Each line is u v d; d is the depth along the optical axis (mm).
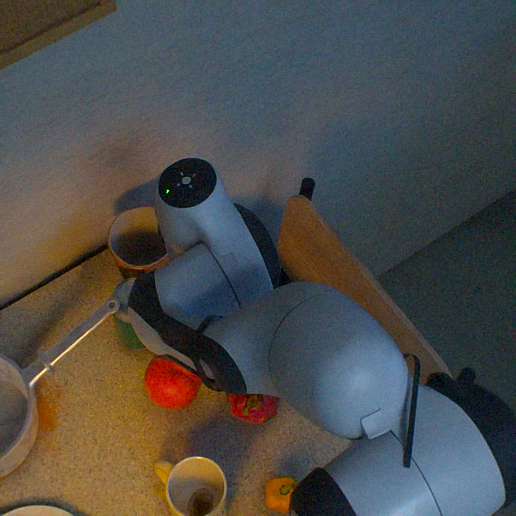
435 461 850
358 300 1587
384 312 1537
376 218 2219
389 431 882
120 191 1587
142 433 1496
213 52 1476
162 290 1154
